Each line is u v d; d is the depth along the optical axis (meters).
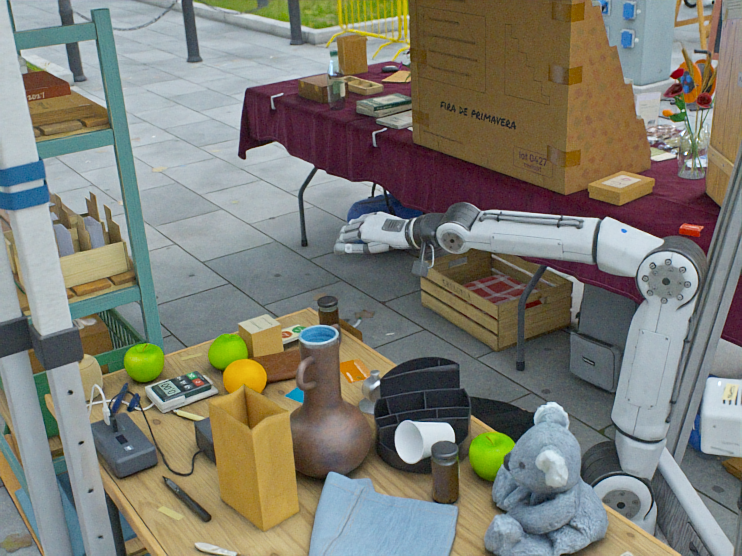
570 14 2.576
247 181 5.439
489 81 2.939
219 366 1.892
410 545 1.412
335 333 1.524
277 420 1.424
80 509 1.480
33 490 1.512
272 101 4.137
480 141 3.056
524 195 2.901
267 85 4.351
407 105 3.805
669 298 1.530
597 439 2.920
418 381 1.660
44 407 2.135
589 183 2.834
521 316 3.234
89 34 1.857
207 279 4.189
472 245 1.678
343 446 1.531
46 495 1.527
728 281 1.729
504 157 2.977
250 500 1.466
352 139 3.641
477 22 2.911
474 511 1.482
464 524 1.455
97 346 2.383
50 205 2.564
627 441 1.641
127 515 1.534
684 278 1.509
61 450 2.137
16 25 11.393
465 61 3.010
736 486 2.677
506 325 3.424
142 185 5.470
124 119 1.949
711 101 2.698
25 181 1.254
